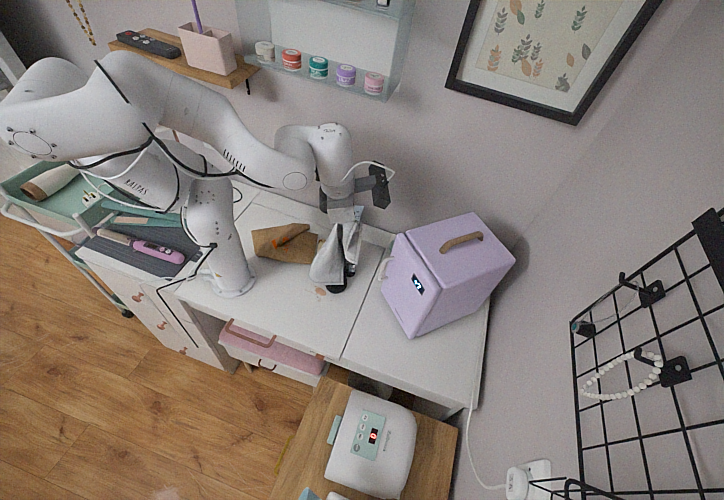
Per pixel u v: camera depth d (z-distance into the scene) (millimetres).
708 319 331
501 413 712
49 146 435
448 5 633
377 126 875
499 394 757
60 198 1025
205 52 735
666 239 420
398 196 1030
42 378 1394
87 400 1366
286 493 752
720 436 286
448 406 910
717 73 435
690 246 381
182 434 1336
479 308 990
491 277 780
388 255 1070
